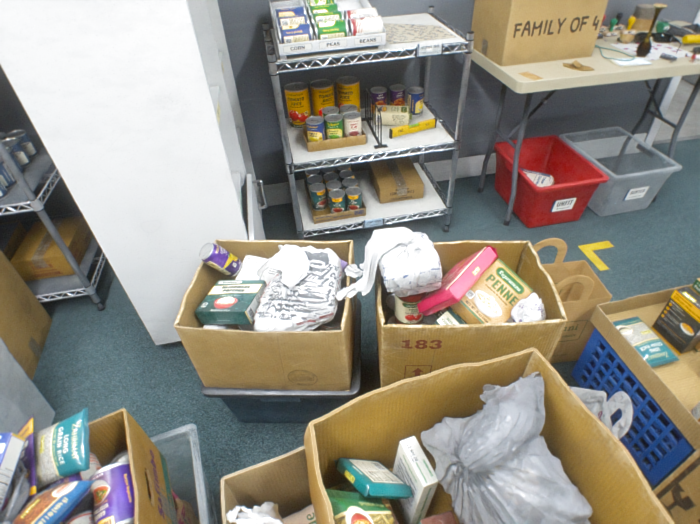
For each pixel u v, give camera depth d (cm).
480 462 63.4
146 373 161.0
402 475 80.1
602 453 71.2
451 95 221.5
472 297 109.1
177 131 113.8
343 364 113.5
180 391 154.7
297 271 110.4
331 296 111.7
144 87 105.1
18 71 97.3
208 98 109.9
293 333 105.2
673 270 190.8
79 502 81.5
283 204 241.8
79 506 84.4
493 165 254.2
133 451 87.7
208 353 113.5
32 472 82.0
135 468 84.6
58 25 93.3
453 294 103.0
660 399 113.0
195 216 131.6
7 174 153.5
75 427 84.8
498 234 214.6
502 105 204.7
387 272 101.1
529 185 200.7
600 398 129.0
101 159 114.4
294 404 132.7
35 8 90.4
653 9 197.6
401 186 207.5
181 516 104.2
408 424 85.6
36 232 188.6
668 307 124.5
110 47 98.1
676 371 120.9
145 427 144.8
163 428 144.3
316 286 112.6
